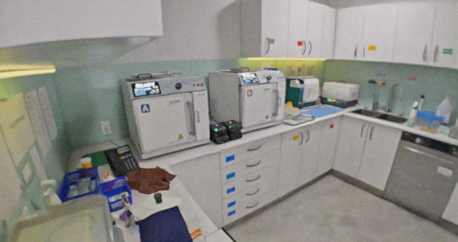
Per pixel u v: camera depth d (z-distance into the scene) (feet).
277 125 6.204
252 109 5.320
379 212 6.401
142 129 3.833
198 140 4.677
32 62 0.754
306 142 6.731
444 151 5.020
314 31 7.070
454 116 5.763
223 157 4.935
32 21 0.312
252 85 5.113
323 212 6.624
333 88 8.479
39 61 0.772
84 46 0.504
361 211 6.530
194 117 4.449
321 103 9.200
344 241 5.438
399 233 5.460
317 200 7.228
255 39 6.088
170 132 4.179
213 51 6.283
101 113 5.006
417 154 5.703
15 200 1.572
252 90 5.134
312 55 7.379
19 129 1.993
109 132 5.226
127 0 0.399
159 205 2.839
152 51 5.286
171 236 2.174
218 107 6.167
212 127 4.909
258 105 5.398
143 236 2.249
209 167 4.784
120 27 0.410
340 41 7.697
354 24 7.057
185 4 5.365
